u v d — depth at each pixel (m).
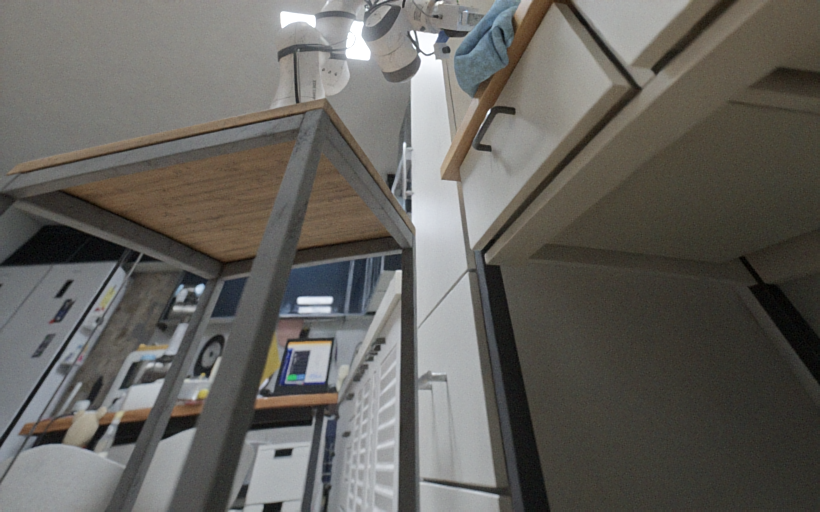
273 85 2.775
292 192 0.297
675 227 0.468
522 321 0.528
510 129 0.417
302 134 0.348
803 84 0.280
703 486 0.451
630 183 0.390
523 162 0.375
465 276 0.571
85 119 2.970
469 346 0.523
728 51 0.216
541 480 0.358
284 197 0.295
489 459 0.432
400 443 0.440
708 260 0.547
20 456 1.481
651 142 0.284
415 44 0.667
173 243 0.583
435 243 0.775
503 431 0.390
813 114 0.305
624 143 0.285
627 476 0.441
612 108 0.299
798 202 0.413
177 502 0.183
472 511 0.461
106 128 3.066
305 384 2.196
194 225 0.556
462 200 0.656
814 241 0.513
